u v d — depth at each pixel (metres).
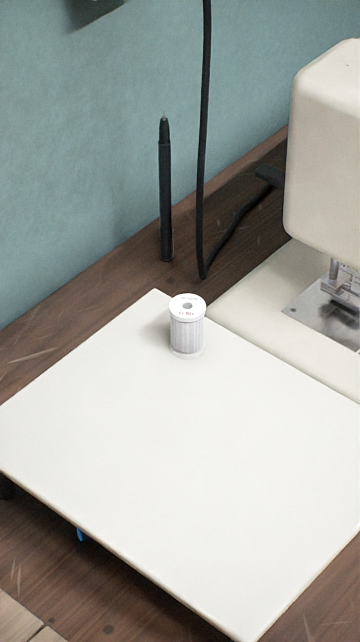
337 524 0.824
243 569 0.798
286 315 0.971
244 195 1.191
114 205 1.118
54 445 0.875
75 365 0.933
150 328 0.961
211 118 1.178
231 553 0.807
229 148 1.228
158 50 1.065
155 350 0.944
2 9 0.898
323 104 0.828
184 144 1.162
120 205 1.126
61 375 0.925
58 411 0.899
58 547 0.892
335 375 0.924
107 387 0.916
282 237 1.145
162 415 0.895
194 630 0.842
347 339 0.950
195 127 1.164
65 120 1.011
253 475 0.855
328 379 0.923
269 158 1.234
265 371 0.927
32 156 0.999
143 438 0.880
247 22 1.152
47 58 0.960
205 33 0.901
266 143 1.253
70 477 0.854
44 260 1.074
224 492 0.844
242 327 0.964
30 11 0.922
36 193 1.024
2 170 0.978
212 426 0.888
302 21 1.226
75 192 1.065
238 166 1.225
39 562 0.883
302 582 0.791
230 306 0.979
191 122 1.155
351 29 1.310
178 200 1.198
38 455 0.869
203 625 0.845
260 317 0.970
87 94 1.017
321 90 0.826
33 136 0.989
